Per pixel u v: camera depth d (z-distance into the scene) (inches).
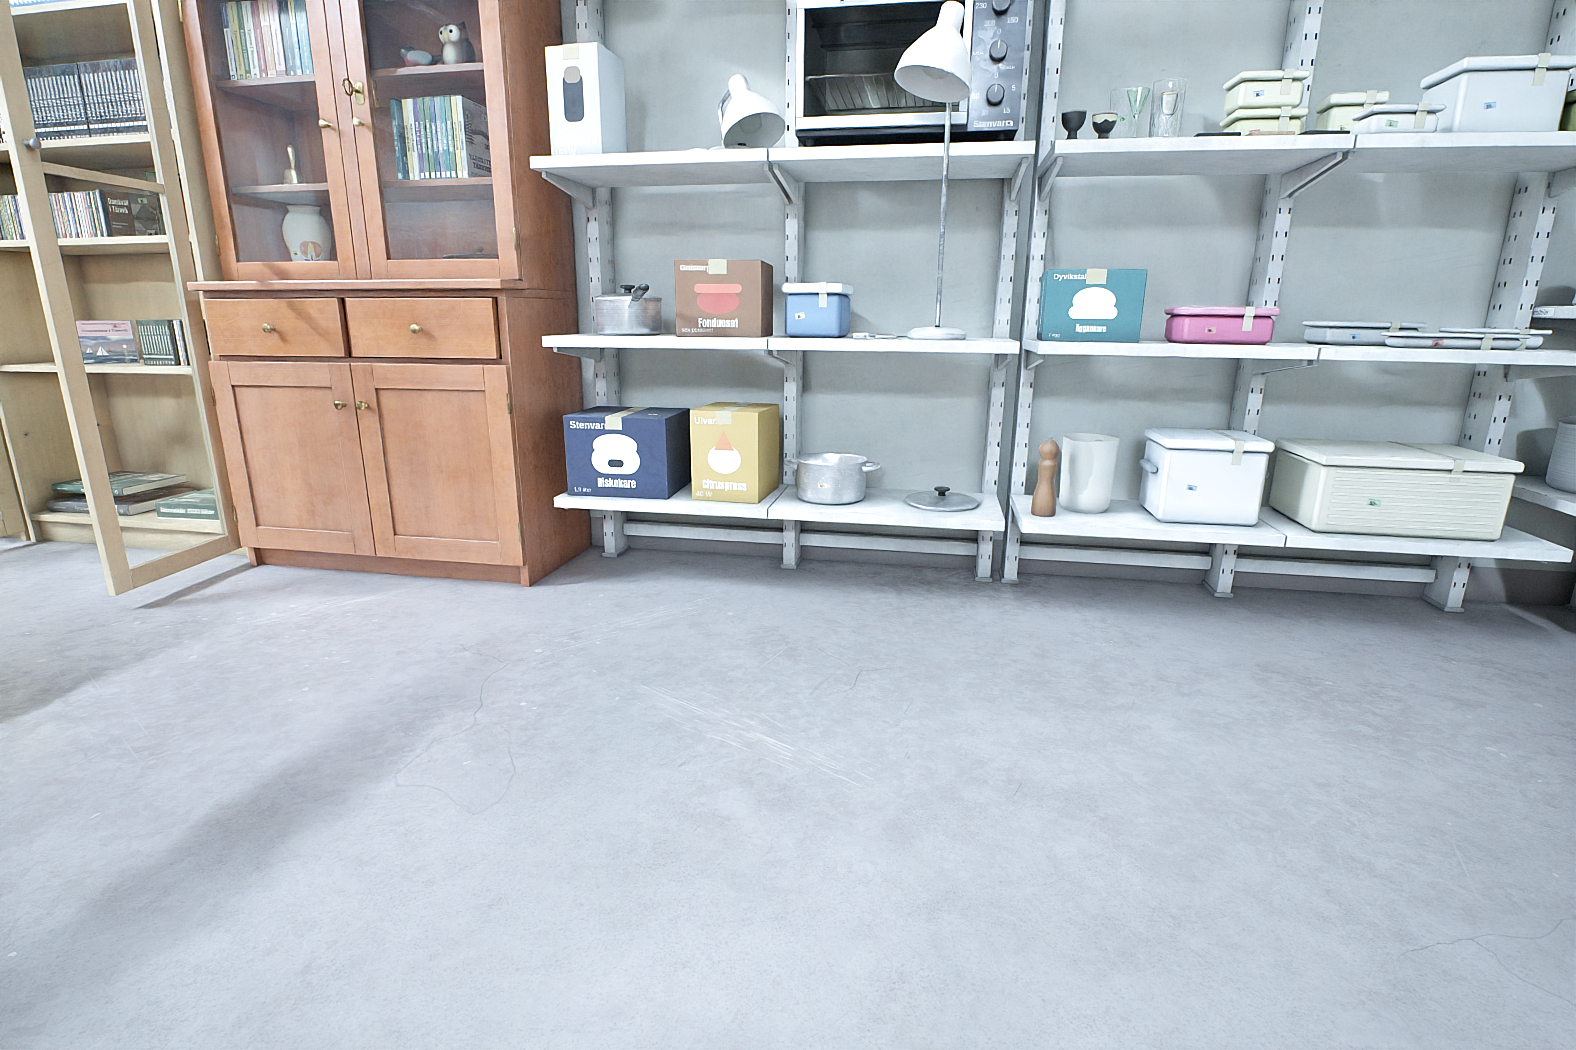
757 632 67.76
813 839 40.92
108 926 34.34
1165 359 76.09
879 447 83.61
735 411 71.95
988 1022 30.21
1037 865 39.03
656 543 91.40
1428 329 71.18
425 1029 29.67
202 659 61.40
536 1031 29.67
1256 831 41.62
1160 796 44.72
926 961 33.13
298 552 83.67
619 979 32.09
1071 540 82.37
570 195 82.25
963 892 37.16
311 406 77.24
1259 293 70.57
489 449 74.79
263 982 31.62
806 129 62.44
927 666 61.38
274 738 50.07
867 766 47.64
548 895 36.76
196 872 37.86
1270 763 48.07
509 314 71.91
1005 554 80.26
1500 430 68.81
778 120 67.45
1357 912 35.82
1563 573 74.26
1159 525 67.04
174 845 39.76
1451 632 68.50
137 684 57.10
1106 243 74.41
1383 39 66.15
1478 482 61.46
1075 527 67.14
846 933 34.63
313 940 33.84
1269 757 48.73
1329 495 63.80
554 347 73.07
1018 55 58.63
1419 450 65.68
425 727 51.67
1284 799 44.43
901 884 37.68
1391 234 69.80
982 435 81.27
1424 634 68.05
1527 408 71.29
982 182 75.04
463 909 35.80
